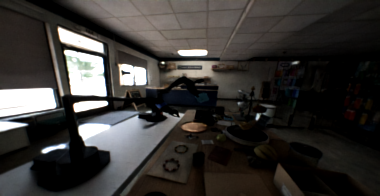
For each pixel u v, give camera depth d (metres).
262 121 0.848
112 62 3.021
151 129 0.852
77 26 2.121
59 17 1.900
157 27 2.572
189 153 0.521
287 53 4.453
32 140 1.540
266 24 2.058
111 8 1.933
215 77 5.664
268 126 2.251
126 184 0.422
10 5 1.434
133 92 3.304
